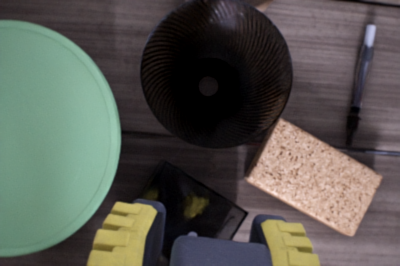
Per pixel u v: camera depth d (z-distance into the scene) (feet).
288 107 1.689
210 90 1.673
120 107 1.652
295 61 1.696
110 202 1.637
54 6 1.649
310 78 1.698
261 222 0.706
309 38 1.703
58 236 1.329
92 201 1.338
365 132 1.704
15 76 1.340
